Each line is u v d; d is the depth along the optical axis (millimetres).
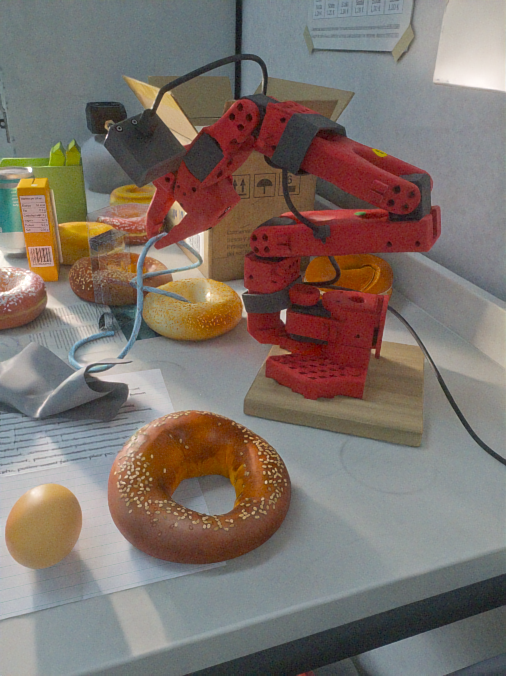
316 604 324
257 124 431
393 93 733
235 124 431
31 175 762
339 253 432
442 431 470
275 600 325
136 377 528
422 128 687
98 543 356
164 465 376
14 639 299
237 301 608
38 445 438
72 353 554
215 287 624
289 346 512
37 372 510
